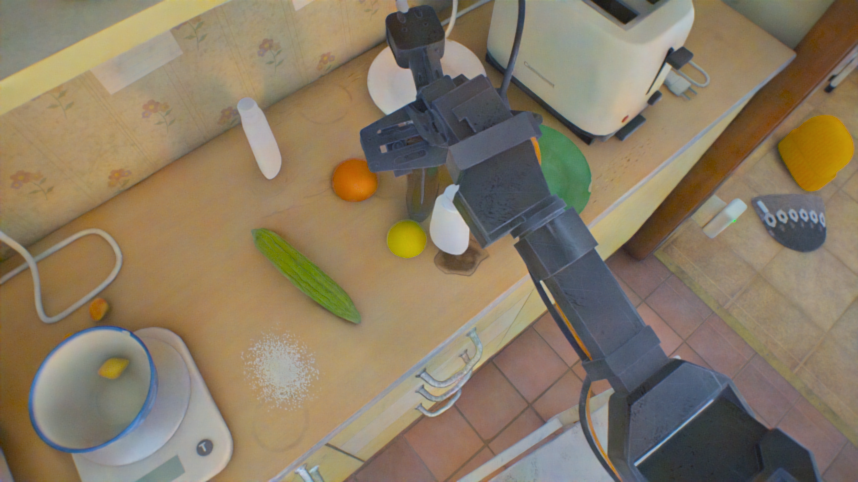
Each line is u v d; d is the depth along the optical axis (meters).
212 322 0.649
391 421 0.986
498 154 0.367
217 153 0.762
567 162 0.747
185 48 0.634
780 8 0.887
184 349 0.614
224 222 0.711
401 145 0.503
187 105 0.700
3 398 0.602
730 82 0.842
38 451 0.577
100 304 0.638
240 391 0.612
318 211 0.721
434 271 0.684
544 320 1.547
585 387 0.395
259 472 0.573
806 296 1.592
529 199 0.362
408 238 0.677
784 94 0.956
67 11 0.316
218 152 0.763
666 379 0.348
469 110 0.372
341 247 0.697
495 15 0.761
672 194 1.347
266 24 0.688
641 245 1.577
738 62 0.862
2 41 0.305
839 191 1.768
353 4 0.763
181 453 0.562
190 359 0.611
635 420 0.338
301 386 0.616
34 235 0.686
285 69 0.771
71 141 0.623
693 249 1.659
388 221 0.716
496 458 1.251
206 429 0.573
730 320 1.551
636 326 0.360
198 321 0.649
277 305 0.660
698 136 0.796
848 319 1.560
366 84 0.825
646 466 0.341
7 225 0.647
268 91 0.781
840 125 1.622
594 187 0.746
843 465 1.372
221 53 0.675
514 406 1.435
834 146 1.626
